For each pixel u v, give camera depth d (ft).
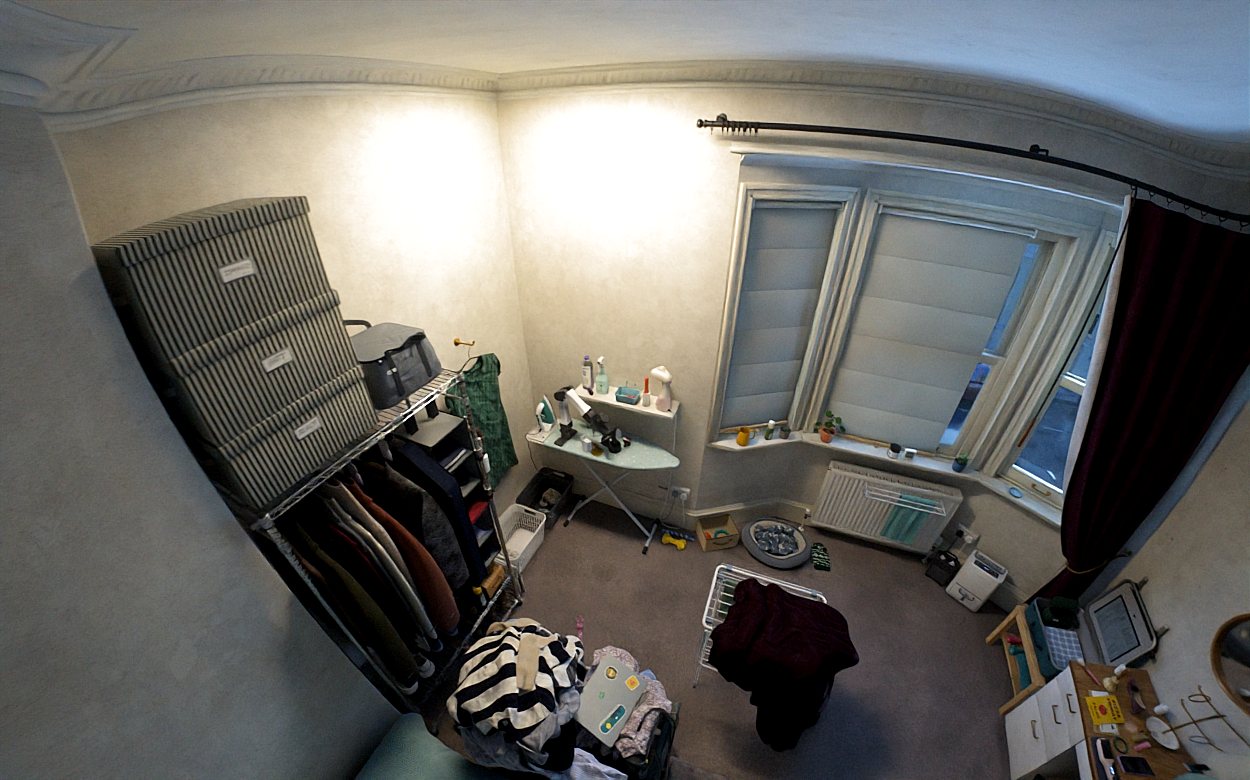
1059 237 6.055
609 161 7.040
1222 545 4.131
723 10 3.067
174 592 2.982
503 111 7.245
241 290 3.139
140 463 2.672
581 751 4.555
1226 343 4.059
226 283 3.009
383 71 4.843
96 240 2.707
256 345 3.342
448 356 7.591
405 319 6.490
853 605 9.019
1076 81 3.135
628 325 8.579
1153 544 5.674
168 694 2.854
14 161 1.550
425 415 6.307
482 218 7.633
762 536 10.268
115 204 2.789
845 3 2.602
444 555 5.775
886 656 7.987
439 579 5.322
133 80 2.400
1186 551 4.817
